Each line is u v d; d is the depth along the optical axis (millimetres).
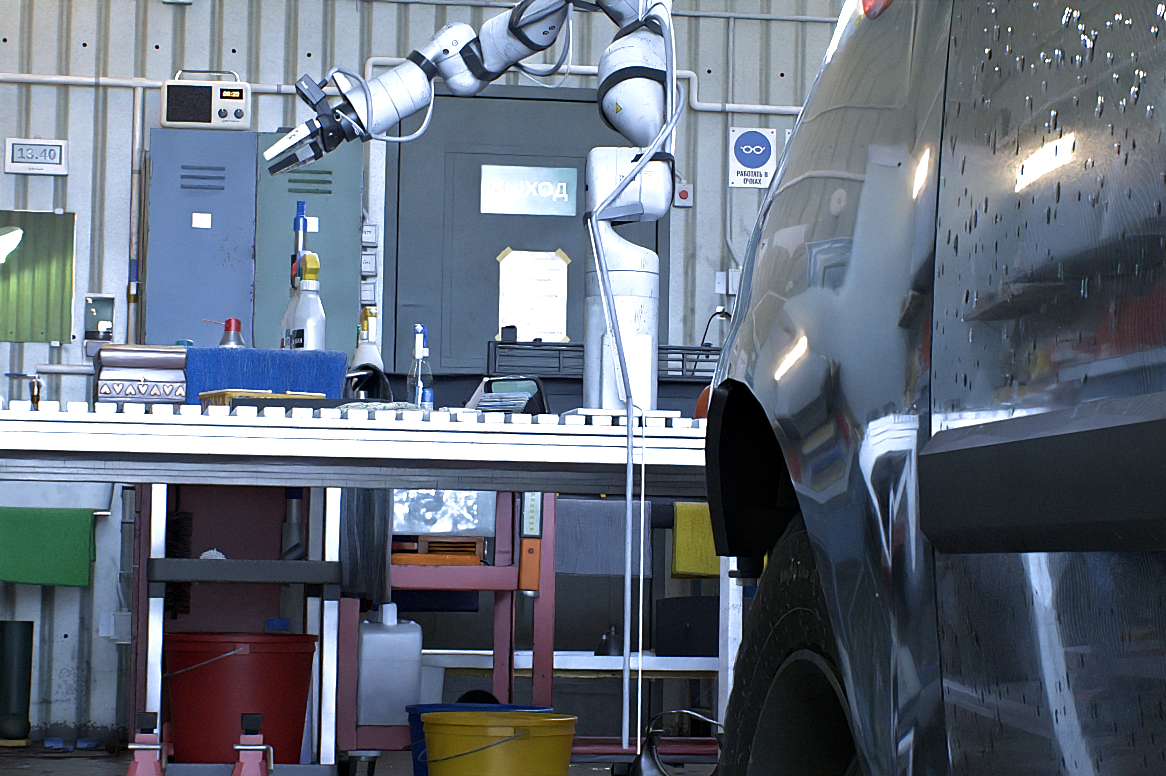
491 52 3955
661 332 8887
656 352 3506
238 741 5138
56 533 8110
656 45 3693
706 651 6993
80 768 7394
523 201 8851
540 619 5867
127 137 8682
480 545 6329
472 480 4641
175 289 8200
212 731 5141
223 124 8314
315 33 8787
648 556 6876
